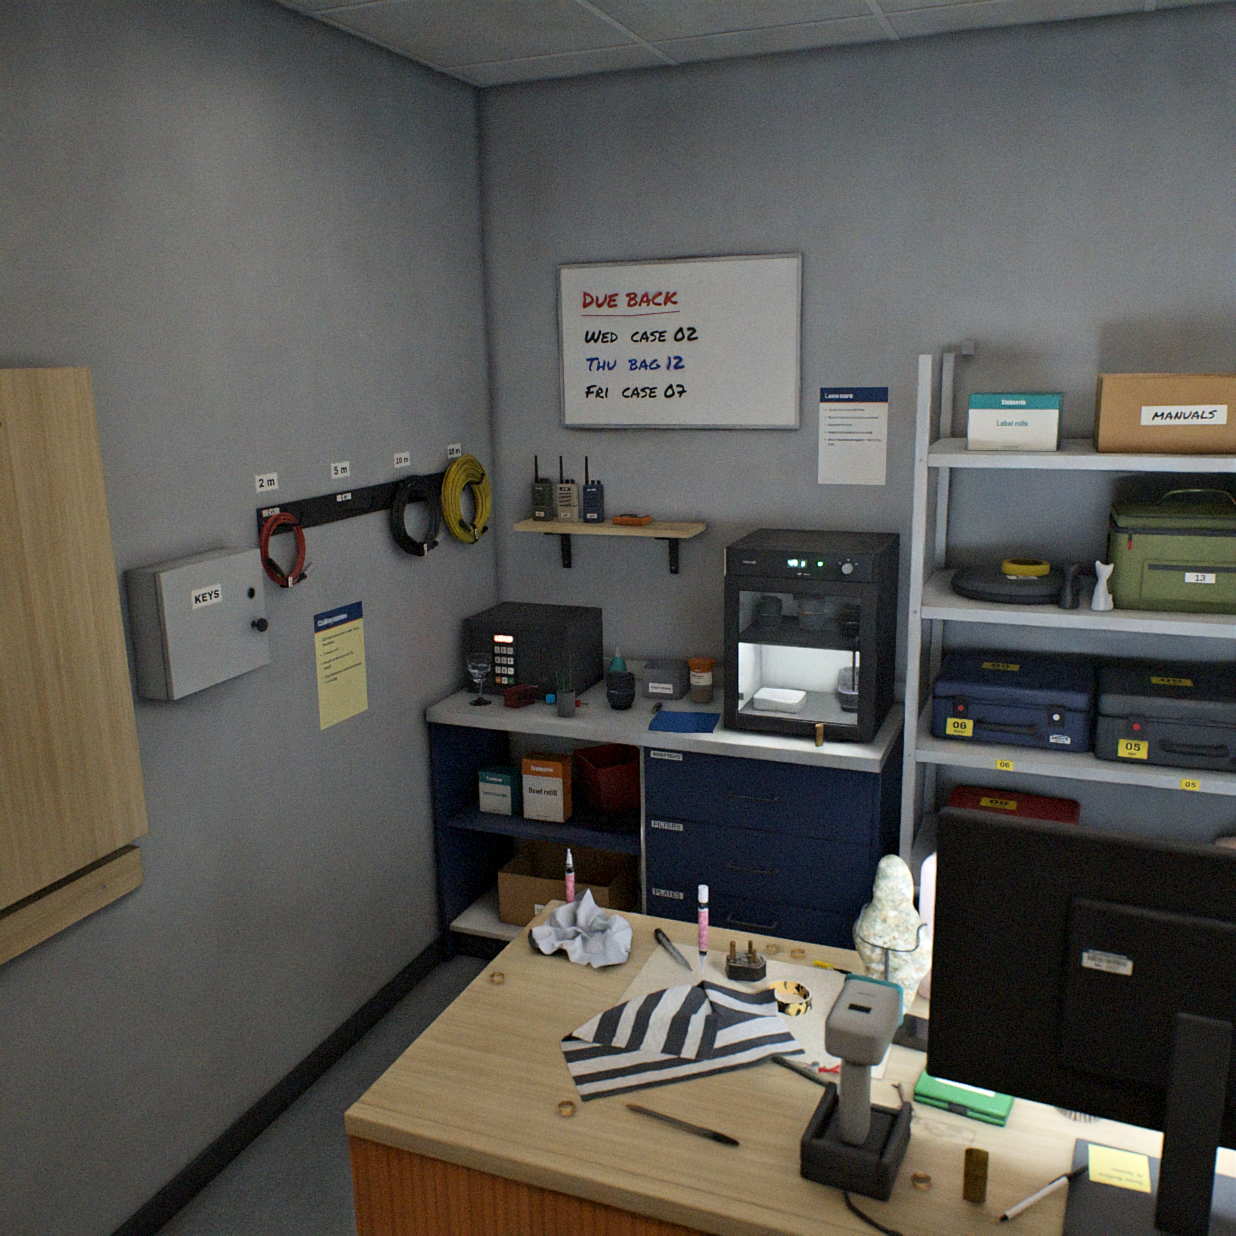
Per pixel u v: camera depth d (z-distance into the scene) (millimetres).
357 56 2873
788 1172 1293
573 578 3662
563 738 3761
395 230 3080
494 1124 1384
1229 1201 1219
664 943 1784
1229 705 2597
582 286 3431
